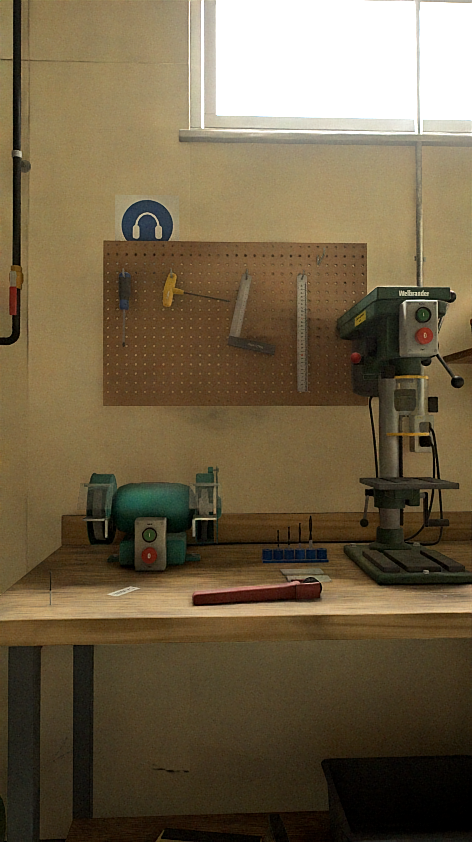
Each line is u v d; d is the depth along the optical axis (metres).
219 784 1.652
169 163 1.685
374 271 1.704
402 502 1.420
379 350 1.339
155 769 1.645
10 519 1.643
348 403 1.666
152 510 1.378
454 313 1.711
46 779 1.632
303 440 1.684
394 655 1.681
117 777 1.640
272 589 1.093
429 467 1.698
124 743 1.643
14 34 1.594
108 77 1.683
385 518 1.429
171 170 1.685
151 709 1.648
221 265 1.660
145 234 1.677
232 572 1.309
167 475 1.665
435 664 1.686
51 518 1.648
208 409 1.674
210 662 1.658
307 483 1.681
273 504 1.676
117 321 1.643
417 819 1.496
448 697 1.685
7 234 1.660
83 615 1.012
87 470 1.655
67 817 1.632
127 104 1.683
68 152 1.673
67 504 1.651
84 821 1.516
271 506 1.675
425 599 1.100
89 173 1.674
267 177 1.696
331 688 1.671
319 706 1.669
